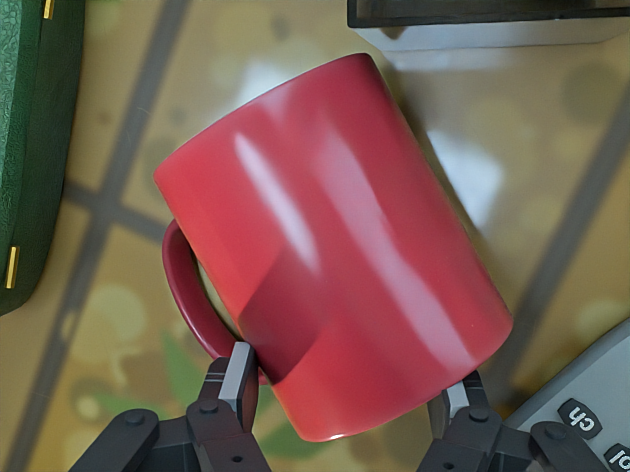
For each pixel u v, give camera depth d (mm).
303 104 204
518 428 267
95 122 298
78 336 316
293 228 205
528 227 272
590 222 268
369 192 207
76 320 315
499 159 270
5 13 250
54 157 289
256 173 204
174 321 306
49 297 316
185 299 290
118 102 295
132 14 288
